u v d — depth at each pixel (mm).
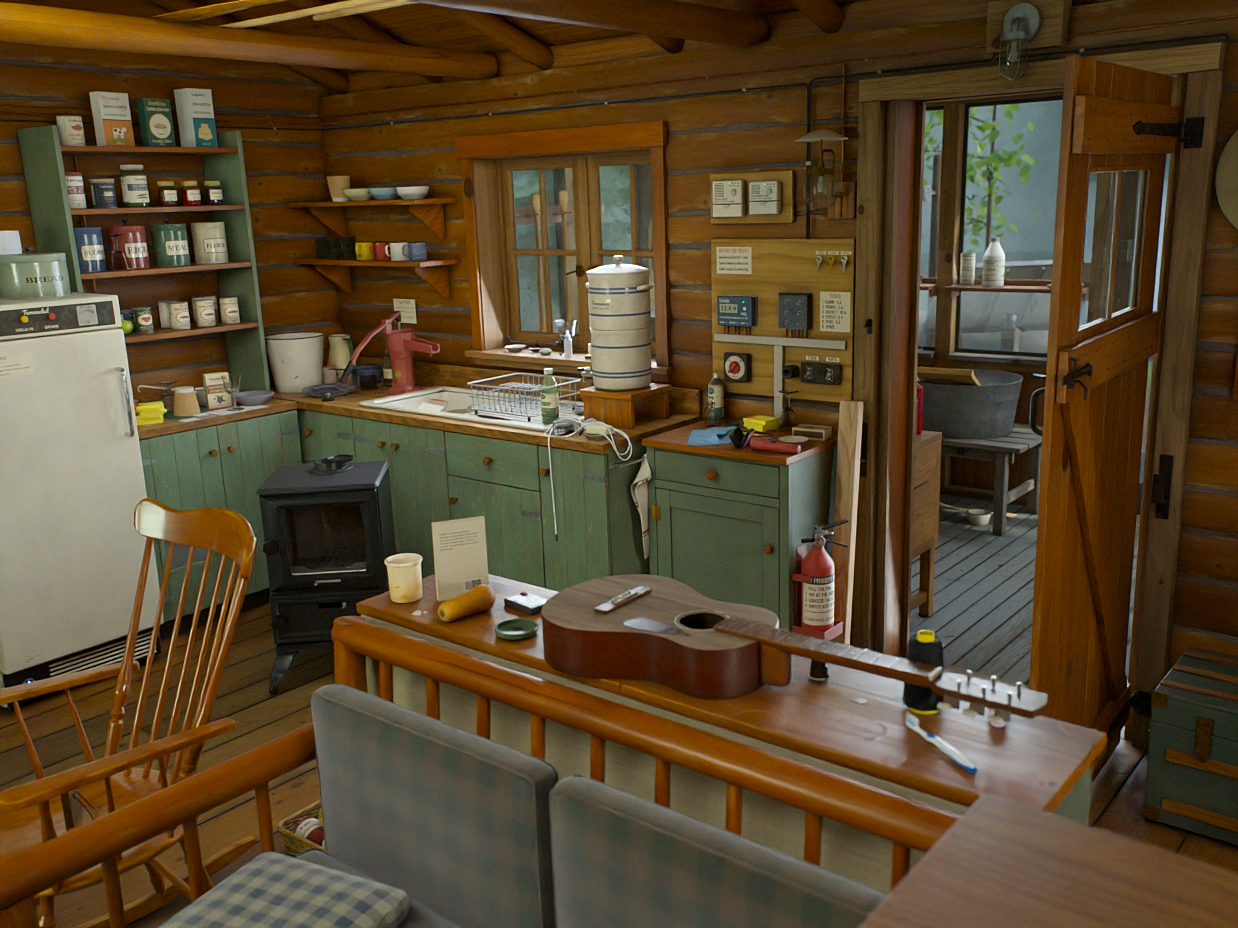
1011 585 4970
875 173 3682
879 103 3627
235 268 5013
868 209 3722
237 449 4775
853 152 3773
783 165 3954
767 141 3961
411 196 4883
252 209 5223
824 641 1994
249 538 2430
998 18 3349
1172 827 3112
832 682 2067
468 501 4444
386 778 2211
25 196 4455
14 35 3300
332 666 4362
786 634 2027
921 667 1875
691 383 4385
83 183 4623
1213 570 3344
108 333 4088
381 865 2290
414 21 4589
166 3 4663
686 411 4396
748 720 1931
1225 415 3238
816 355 3989
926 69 3574
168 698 4137
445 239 5068
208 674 2627
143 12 4724
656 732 1937
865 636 4067
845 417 3817
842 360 3929
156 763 3660
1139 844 1226
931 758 1786
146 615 4336
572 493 4081
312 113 5412
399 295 5343
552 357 4769
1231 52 3052
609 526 4020
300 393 5186
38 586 4009
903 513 4113
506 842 2022
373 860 2304
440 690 2431
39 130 4290
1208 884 1156
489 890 2077
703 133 4127
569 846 1923
